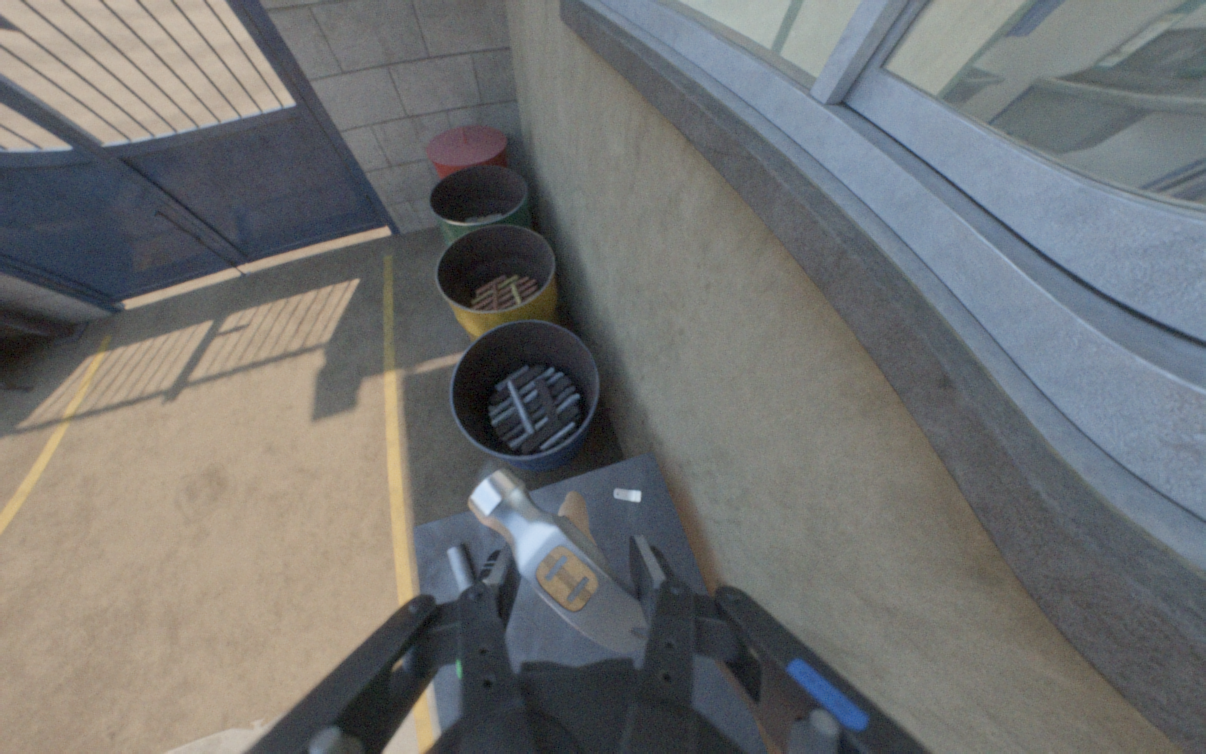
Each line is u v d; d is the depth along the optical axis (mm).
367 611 982
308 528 1087
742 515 468
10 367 1348
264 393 1326
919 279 178
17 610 916
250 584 992
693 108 285
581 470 1221
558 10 585
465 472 1205
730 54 276
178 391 1316
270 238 1551
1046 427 133
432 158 1213
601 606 104
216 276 1651
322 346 1444
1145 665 108
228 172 1204
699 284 422
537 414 967
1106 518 114
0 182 989
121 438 1202
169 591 959
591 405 968
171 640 895
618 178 574
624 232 624
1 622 904
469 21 1034
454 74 1180
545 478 1204
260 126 1111
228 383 1343
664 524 585
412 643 71
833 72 199
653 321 611
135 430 1222
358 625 962
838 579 298
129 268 1369
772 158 235
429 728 845
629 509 597
